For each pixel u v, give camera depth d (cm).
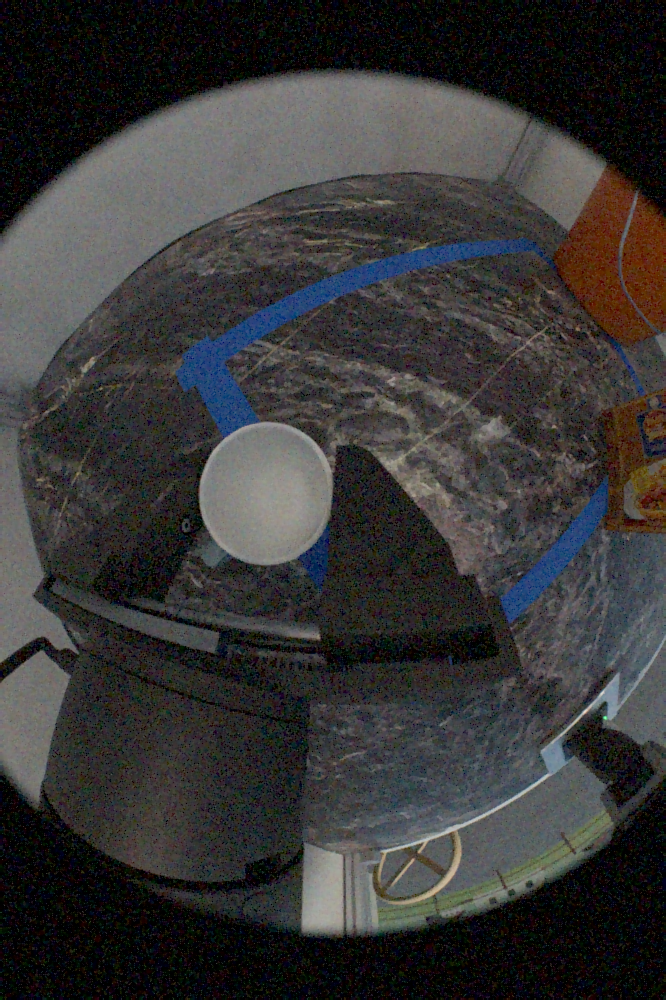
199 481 10.0
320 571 15.2
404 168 15.8
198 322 15.7
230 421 15.5
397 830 14.3
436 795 14.6
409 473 15.4
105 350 15.8
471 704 15.0
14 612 9.2
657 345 16.0
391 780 14.7
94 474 15.4
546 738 14.7
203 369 15.6
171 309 15.8
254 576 15.3
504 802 14.2
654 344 16.0
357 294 15.7
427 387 15.5
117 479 15.4
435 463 15.4
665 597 15.0
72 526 15.3
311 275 15.8
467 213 16.3
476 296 15.8
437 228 16.1
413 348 15.6
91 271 11.1
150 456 15.5
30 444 15.6
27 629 10.0
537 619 15.1
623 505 13.3
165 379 15.6
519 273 15.9
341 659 5.3
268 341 15.6
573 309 15.9
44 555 15.3
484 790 14.5
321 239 16.0
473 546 15.3
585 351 15.7
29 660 8.3
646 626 14.9
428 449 15.4
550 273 16.0
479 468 15.4
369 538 6.6
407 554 6.1
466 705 15.0
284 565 15.3
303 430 15.5
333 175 15.6
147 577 6.4
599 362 15.7
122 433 15.5
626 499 13.0
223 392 15.5
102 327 15.9
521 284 15.9
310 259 15.9
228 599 15.2
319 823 14.4
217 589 15.2
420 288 15.8
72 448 15.5
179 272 15.9
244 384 15.5
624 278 7.4
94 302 15.1
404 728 14.9
